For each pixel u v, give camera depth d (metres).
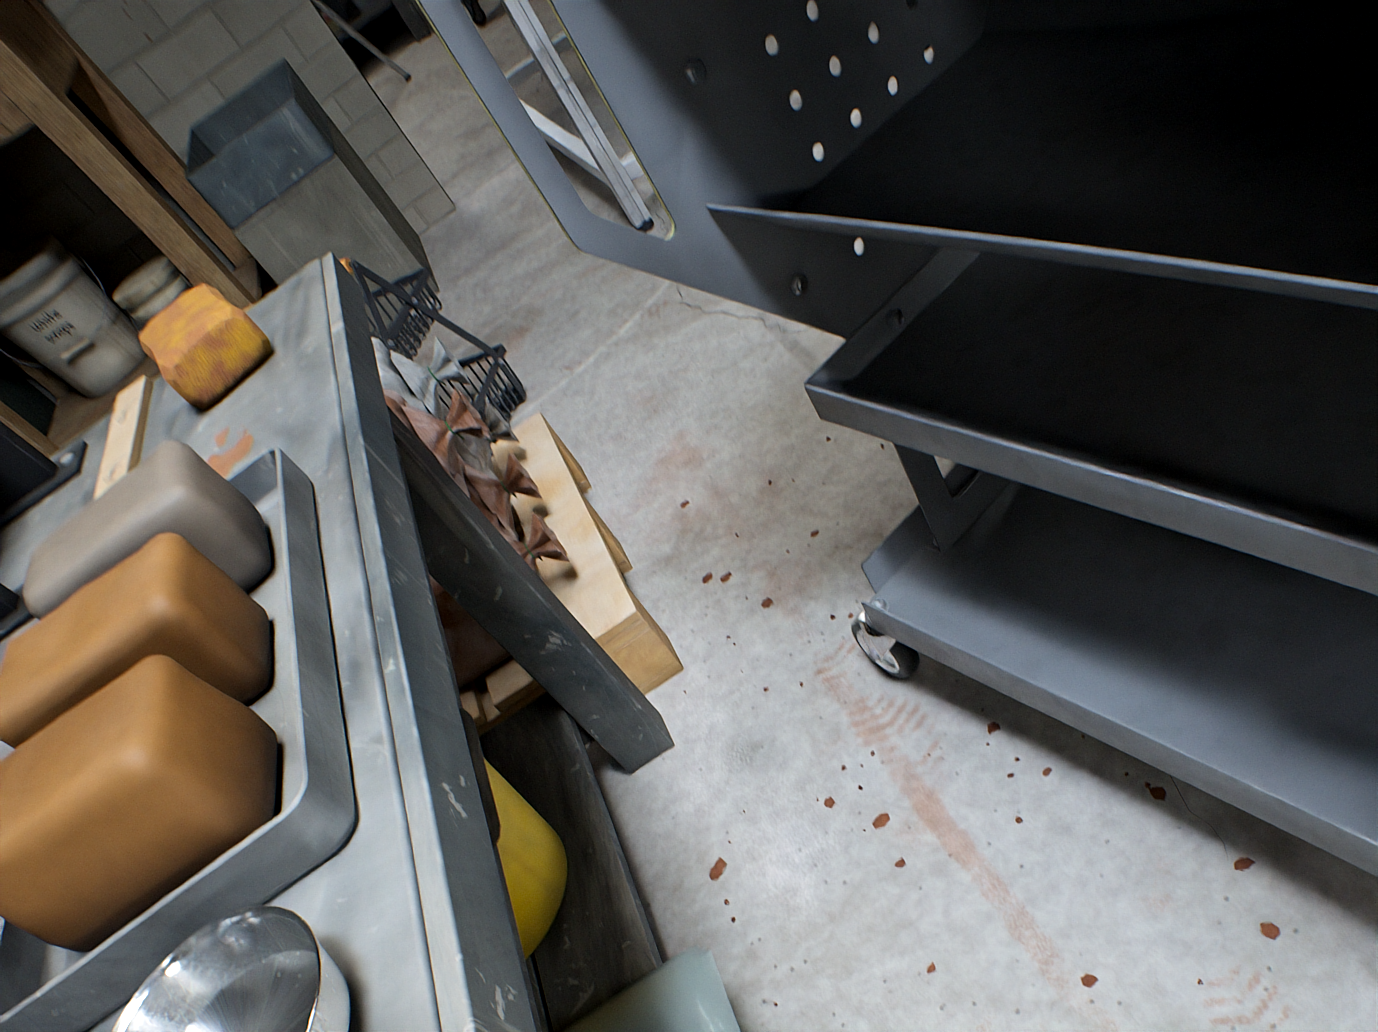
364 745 0.454
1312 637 0.871
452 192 3.046
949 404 0.857
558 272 2.334
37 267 2.403
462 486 1.303
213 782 0.409
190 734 0.411
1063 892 0.979
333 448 0.653
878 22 0.803
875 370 0.930
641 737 1.290
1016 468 0.764
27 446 0.872
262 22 2.543
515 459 1.457
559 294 2.261
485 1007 0.357
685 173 0.764
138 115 2.517
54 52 2.304
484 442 1.573
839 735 1.211
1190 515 0.662
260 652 0.508
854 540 1.392
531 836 1.028
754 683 1.322
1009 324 0.883
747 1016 1.052
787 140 0.802
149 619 0.458
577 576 1.404
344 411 0.686
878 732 1.188
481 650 1.329
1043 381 0.822
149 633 0.462
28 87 2.083
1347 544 0.581
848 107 0.821
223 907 0.411
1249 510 0.624
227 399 0.806
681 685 1.380
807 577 1.392
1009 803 1.059
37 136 2.552
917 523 1.122
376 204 2.464
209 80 2.572
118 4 2.472
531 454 1.647
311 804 0.402
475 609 1.096
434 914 0.378
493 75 0.657
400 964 0.368
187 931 0.411
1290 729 0.834
